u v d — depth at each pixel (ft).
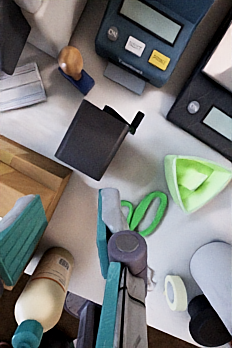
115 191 0.319
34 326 0.648
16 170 0.698
